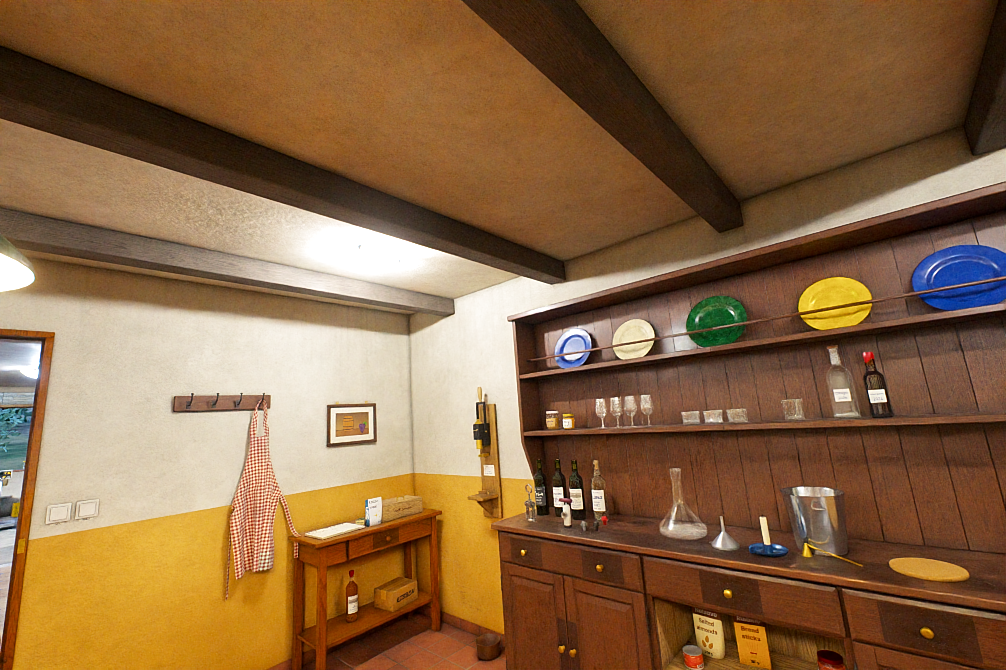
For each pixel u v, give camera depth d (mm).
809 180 1891
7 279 688
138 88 1155
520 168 1664
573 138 1503
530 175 1718
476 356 3191
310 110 1282
